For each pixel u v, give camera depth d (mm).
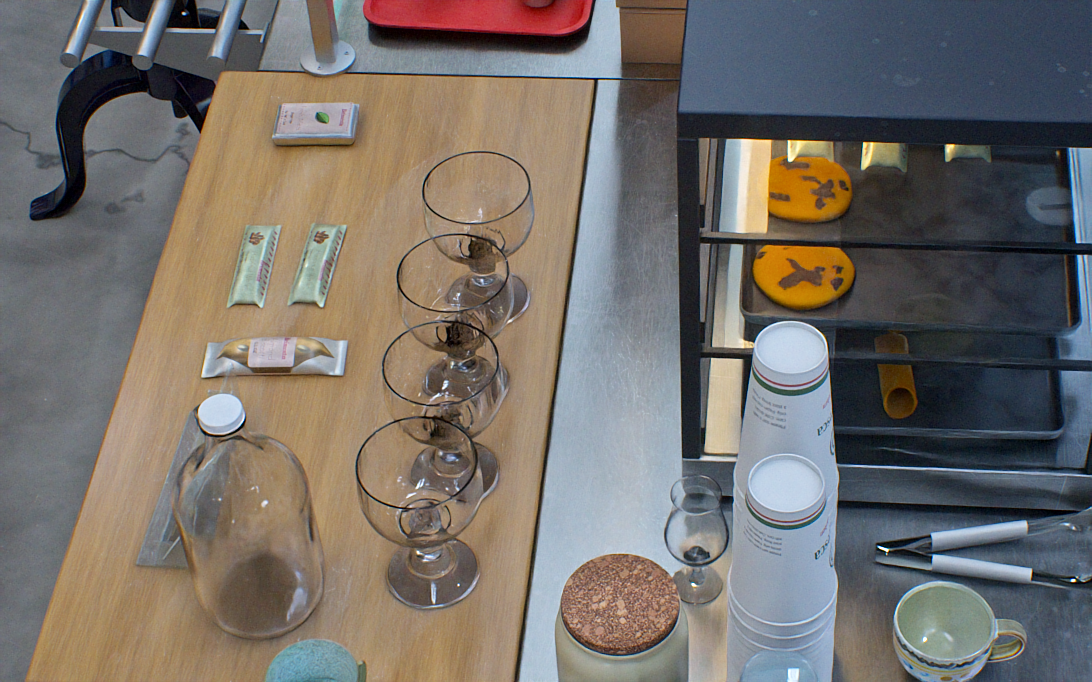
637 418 2211
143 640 2047
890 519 2103
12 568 3194
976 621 1967
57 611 2076
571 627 1871
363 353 2294
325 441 2210
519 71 2608
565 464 2173
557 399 2235
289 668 1953
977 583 2045
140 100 3933
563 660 1904
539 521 2124
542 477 2168
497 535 2114
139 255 3648
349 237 2420
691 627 2026
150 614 2068
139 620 2064
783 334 1760
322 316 2336
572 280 2355
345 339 2310
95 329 3531
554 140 2517
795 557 1698
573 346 2286
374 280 2370
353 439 2210
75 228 3703
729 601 1785
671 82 2579
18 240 3689
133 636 2051
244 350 2278
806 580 1718
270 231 2418
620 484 2151
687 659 1925
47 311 3566
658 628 1866
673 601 1885
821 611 1752
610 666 1873
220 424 1869
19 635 3108
